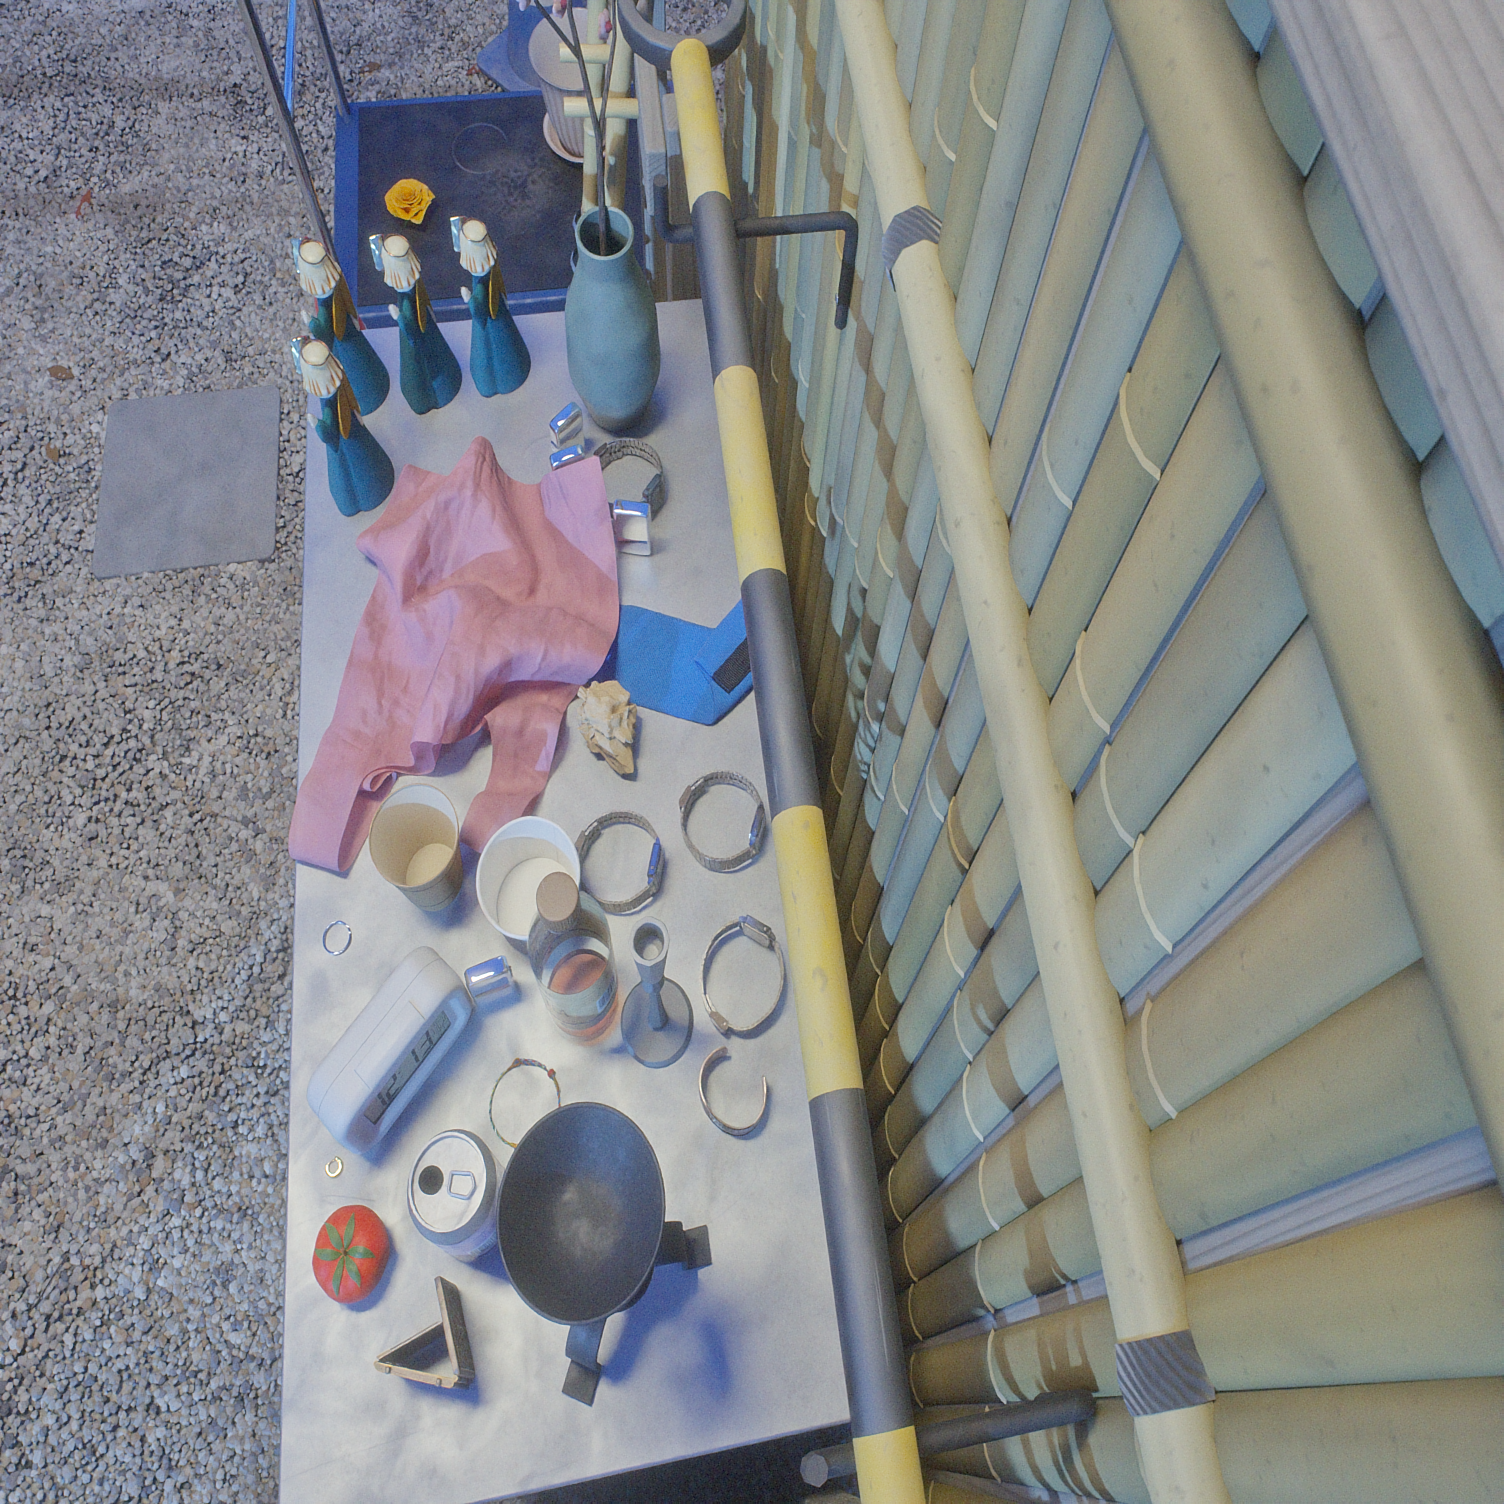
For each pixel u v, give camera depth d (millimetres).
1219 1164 447
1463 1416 323
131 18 2589
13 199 2394
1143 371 449
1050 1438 696
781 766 689
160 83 2524
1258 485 395
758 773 1057
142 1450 1591
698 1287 893
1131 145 457
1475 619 292
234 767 1953
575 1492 1596
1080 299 520
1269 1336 423
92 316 2287
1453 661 282
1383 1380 366
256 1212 1694
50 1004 1786
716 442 1191
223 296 2337
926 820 866
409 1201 796
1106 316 480
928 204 723
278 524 2136
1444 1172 331
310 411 1172
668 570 1130
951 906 847
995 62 587
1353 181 267
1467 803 272
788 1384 873
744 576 744
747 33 1398
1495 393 230
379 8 2651
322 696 1056
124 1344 1622
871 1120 1228
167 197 2406
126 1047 1773
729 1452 1621
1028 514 591
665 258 1844
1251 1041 420
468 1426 849
